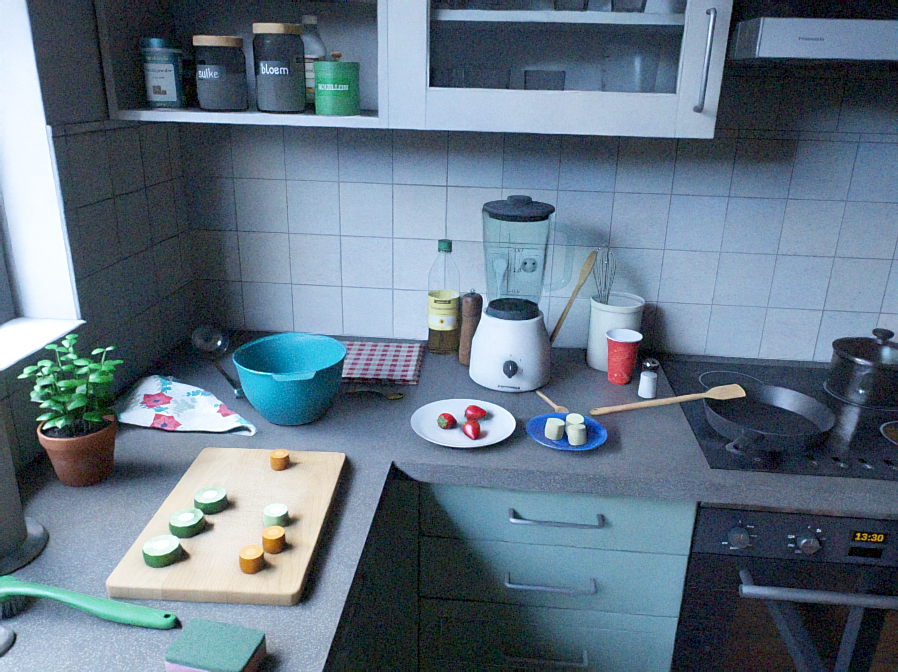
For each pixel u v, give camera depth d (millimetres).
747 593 1264
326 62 1375
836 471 1254
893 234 1645
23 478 1179
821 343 1746
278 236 1778
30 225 1301
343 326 1846
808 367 1723
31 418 1228
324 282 1808
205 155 1726
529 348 1506
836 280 1692
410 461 1261
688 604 1355
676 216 1674
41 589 877
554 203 1690
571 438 1313
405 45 1299
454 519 1338
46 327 1311
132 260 1529
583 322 1782
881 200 1622
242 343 1781
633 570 1341
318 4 1577
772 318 1736
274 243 1785
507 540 1343
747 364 1717
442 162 1681
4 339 1250
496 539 1345
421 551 1369
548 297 1769
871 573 1297
